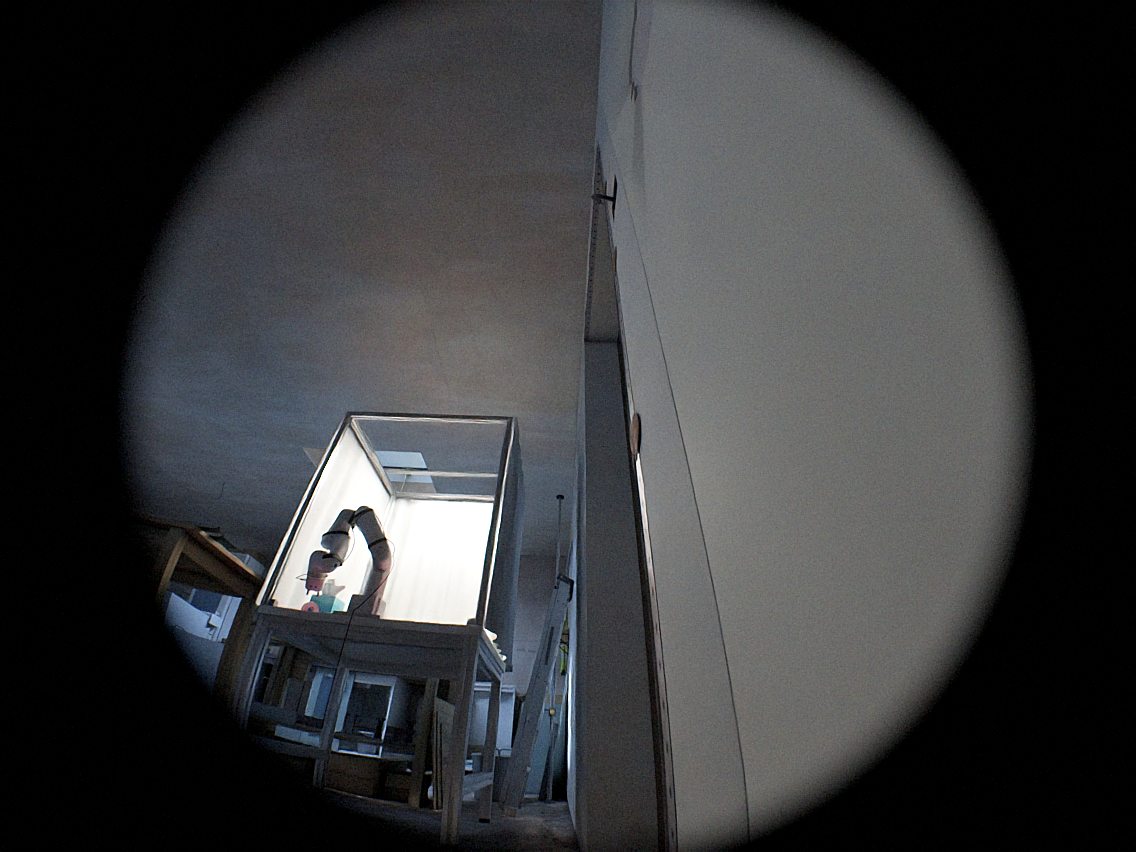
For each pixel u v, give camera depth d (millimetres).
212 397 2941
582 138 1709
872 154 97
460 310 2386
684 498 272
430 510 2649
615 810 884
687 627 251
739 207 191
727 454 202
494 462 3531
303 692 3747
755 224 174
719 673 194
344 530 1657
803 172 133
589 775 941
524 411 3038
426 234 2039
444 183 1850
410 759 3058
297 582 1685
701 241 251
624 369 576
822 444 124
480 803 1555
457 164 1787
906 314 90
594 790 917
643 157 466
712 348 228
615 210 774
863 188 103
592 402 1862
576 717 1609
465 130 1678
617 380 1973
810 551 127
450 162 1779
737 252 195
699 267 255
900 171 87
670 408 317
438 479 3741
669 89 332
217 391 2890
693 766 215
